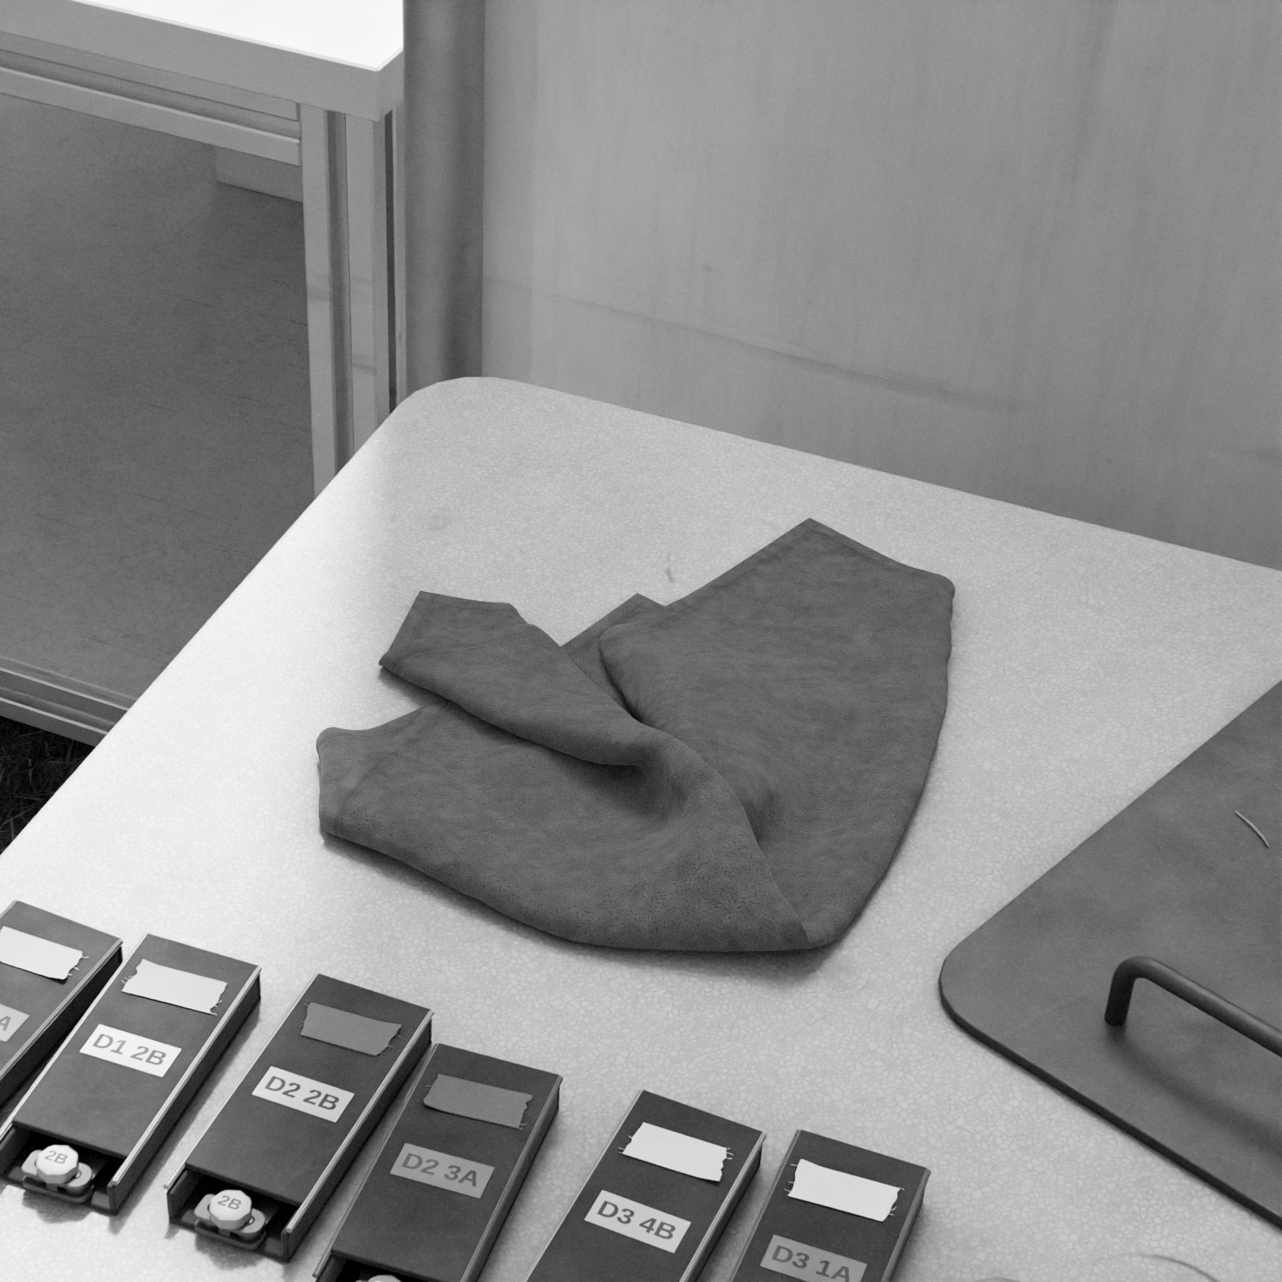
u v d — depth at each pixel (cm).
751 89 139.0
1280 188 131.2
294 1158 93.5
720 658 116.3
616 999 102.4
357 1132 95.1
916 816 110.9
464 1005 101.9
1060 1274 92.9
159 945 101.3
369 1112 95.4
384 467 129.0
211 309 236.5
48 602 203.6
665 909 103.3
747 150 141.2
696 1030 101.2
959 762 113.6
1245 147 130.7
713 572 123.4
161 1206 94.0
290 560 123.1
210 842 108.4
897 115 136.7
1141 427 141.6
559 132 145.1
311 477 217.3
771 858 108.1
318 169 162.0
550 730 110.8
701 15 137.8
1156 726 115.8
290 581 121.9
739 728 111.4
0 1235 92.8
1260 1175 95.9
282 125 162.6
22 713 201.2
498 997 102.2
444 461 129.6
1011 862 108.9
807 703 114.8
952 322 142.4
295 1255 92.5
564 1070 99.5
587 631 119.3
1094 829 110.6
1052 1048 100.3
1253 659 119.6
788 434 150.4
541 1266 90.2
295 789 111.0
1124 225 135.5
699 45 138.8
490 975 103.1
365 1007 99.2
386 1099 97.1
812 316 145.4
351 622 119.7
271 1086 96.0
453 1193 92.5
